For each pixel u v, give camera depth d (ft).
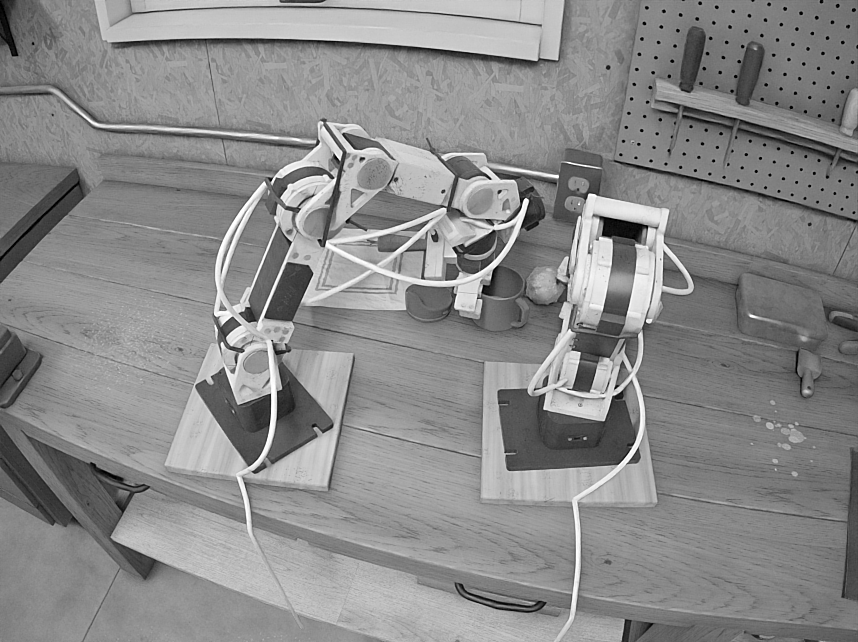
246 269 3.537
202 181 4.084
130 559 4.742
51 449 3.644
